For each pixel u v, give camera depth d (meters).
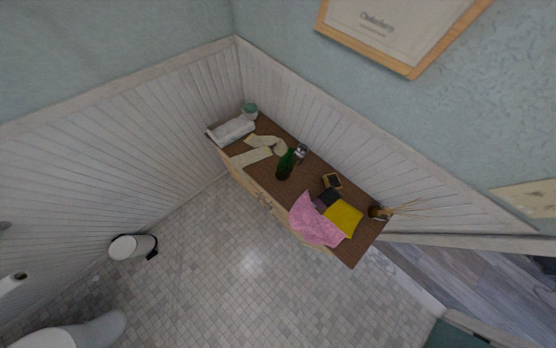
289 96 0.705
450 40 0.284
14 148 0.476
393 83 0.407
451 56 0.311
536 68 0.259
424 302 1.311
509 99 0.299
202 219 1.455
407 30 0.315
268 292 1.270
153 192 1.075
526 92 0.281
